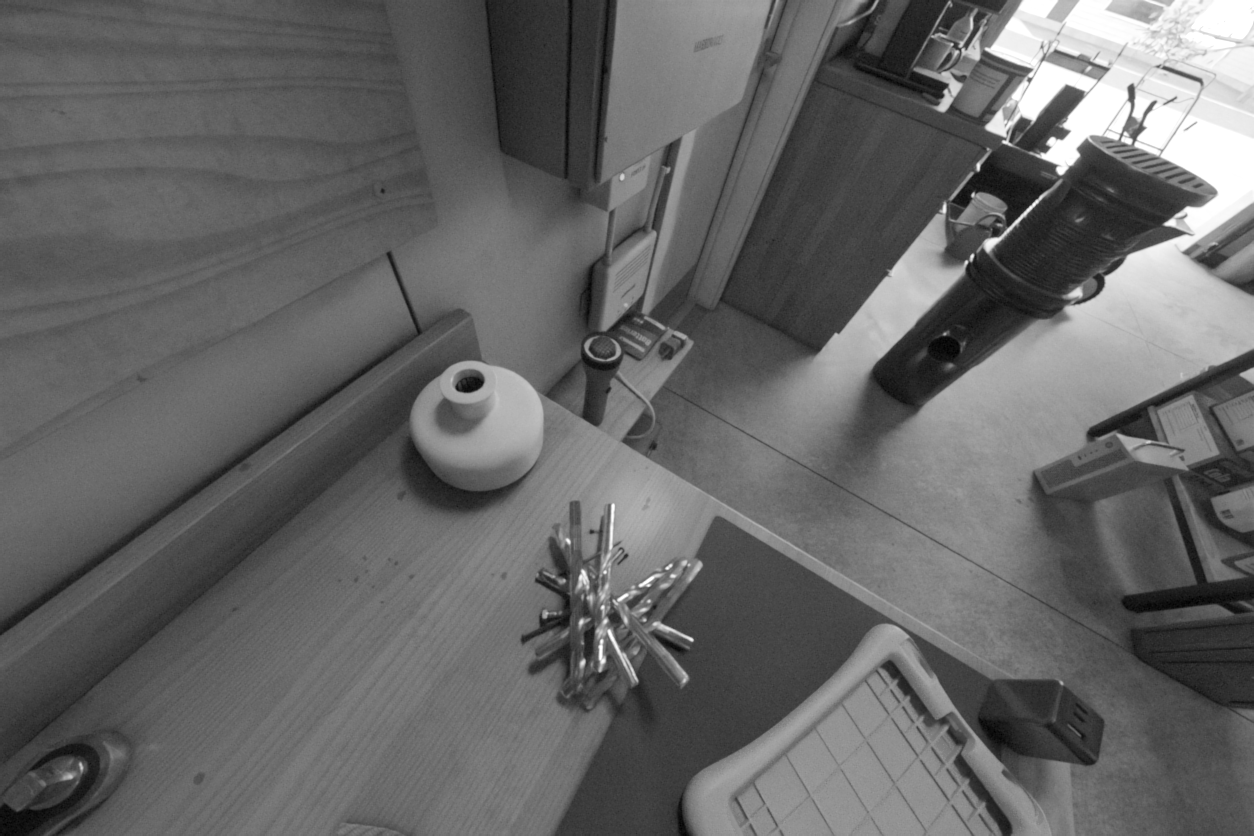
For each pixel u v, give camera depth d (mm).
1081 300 2472
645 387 744
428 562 297
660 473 372
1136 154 1058
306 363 282
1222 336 2735
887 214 1353
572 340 681
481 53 273
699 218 1400
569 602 295
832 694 272
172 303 184
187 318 192
